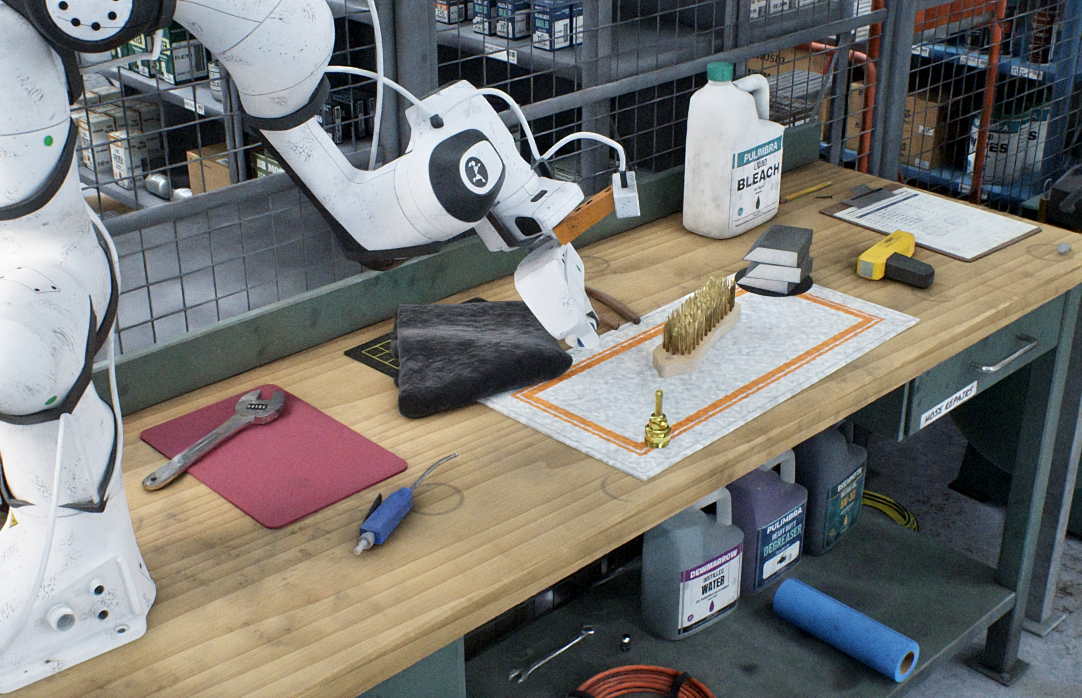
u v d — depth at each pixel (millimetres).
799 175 2736
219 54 1285
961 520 3281
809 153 2789
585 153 2518
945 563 2777
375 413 1872
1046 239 2433
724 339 2067
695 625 2556
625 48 2580
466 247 2207
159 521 1637
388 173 1422
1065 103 3731
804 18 2815
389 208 1414
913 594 2685
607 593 2689
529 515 1649
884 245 2307
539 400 1897
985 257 2360
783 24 2773
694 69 2565
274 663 1405
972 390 2262
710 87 2343
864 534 2870
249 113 1357
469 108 1454
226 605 1492
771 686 2445
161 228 2501
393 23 2050
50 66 1240
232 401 1895
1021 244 2412
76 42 1168
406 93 1452
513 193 1481
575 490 1698
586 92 2385
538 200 1469
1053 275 2291
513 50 2581
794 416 1864
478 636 2708
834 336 2076
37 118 1234
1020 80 4302
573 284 1523
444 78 3341
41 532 1392
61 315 1282
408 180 1397
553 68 2320
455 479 1721
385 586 1522
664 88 2841
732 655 2521
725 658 2513
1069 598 3008
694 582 2510
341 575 1541
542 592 3029
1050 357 2484
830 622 2510
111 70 3760
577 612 2635
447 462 1758
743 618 2618
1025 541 2640
